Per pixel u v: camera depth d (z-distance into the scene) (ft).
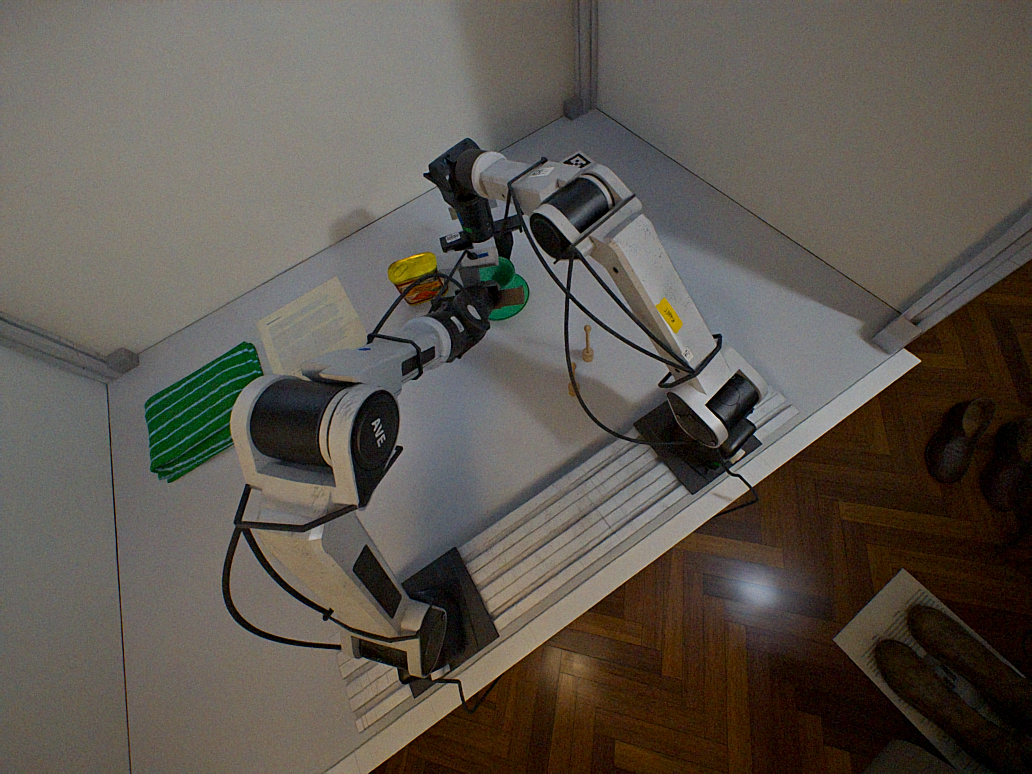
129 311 2.740
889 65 1.651
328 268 3.067
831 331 2.186
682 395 1.447
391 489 2.192
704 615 3.653
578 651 3.686
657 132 2.967
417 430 2.327
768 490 4.027
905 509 3.765
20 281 2.309
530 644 1.775
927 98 1.607
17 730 1.570
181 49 1.982
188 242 2.623
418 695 1.625
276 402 0.845
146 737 1.849
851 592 3.554
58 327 2.582
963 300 1.773
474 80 2.838
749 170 2.481
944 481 3.766
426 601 1.509
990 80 1.439
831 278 2.330
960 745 2.994
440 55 2.608
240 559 2.154
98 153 2.094
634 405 2.180
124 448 2.615
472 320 1.560
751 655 3.472
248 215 2.697
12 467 2.069
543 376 2.350
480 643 1.670
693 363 1.408
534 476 2.096
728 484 1.935
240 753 1.762
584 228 1.355
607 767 3.301
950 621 3.241
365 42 2.350
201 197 2.479
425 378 2.477
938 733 3.075
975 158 1.584
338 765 1.694
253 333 2.889
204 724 1.834
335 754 1.704
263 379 0.897
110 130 2.056
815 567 3.678
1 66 1.737
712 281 2.453
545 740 3.442
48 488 2.163
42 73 1.809
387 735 1.712
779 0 1.855
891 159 1.823
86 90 1.915
